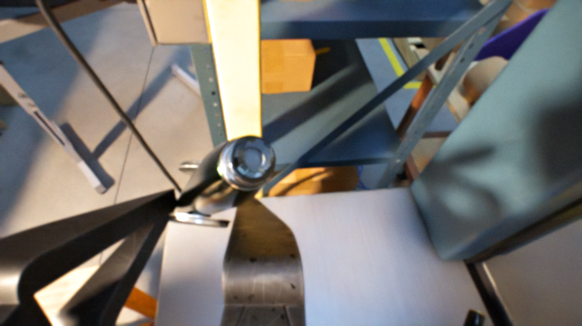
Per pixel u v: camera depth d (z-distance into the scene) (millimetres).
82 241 87
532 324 246
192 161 115
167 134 1373
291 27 403
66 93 1496
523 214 188
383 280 260
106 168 1246
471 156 224
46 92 1493
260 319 65
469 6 448
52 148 1291
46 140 1315
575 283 268
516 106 183
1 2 1908
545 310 253
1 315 66
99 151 1295
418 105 1026
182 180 1231
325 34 418
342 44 970
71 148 1123
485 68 769
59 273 80
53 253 77
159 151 1313
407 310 247
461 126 232
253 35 236
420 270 267
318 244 276
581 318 250
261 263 70
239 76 267
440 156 260
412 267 268
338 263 267
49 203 1138
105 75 1593
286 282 68
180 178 1236
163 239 1079
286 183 856
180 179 1233
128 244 119
